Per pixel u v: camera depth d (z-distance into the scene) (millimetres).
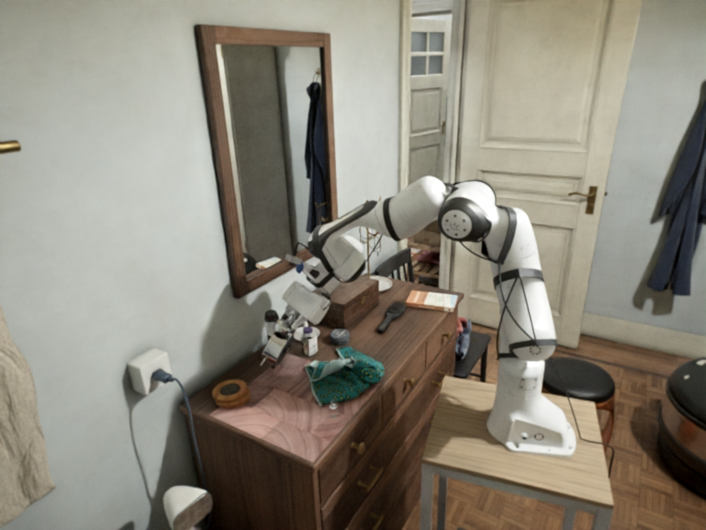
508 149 2992
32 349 1047
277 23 1505
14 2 914
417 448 1892
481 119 3017
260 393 1440
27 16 935
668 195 2752
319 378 1455
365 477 1492
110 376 1219
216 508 1529
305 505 1268
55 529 1172
